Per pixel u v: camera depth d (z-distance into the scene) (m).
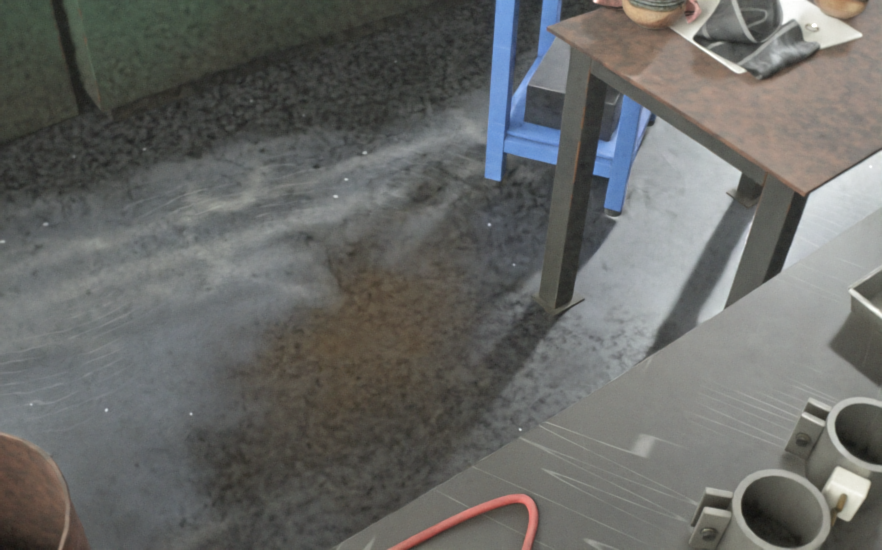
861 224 0.829
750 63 1.365
